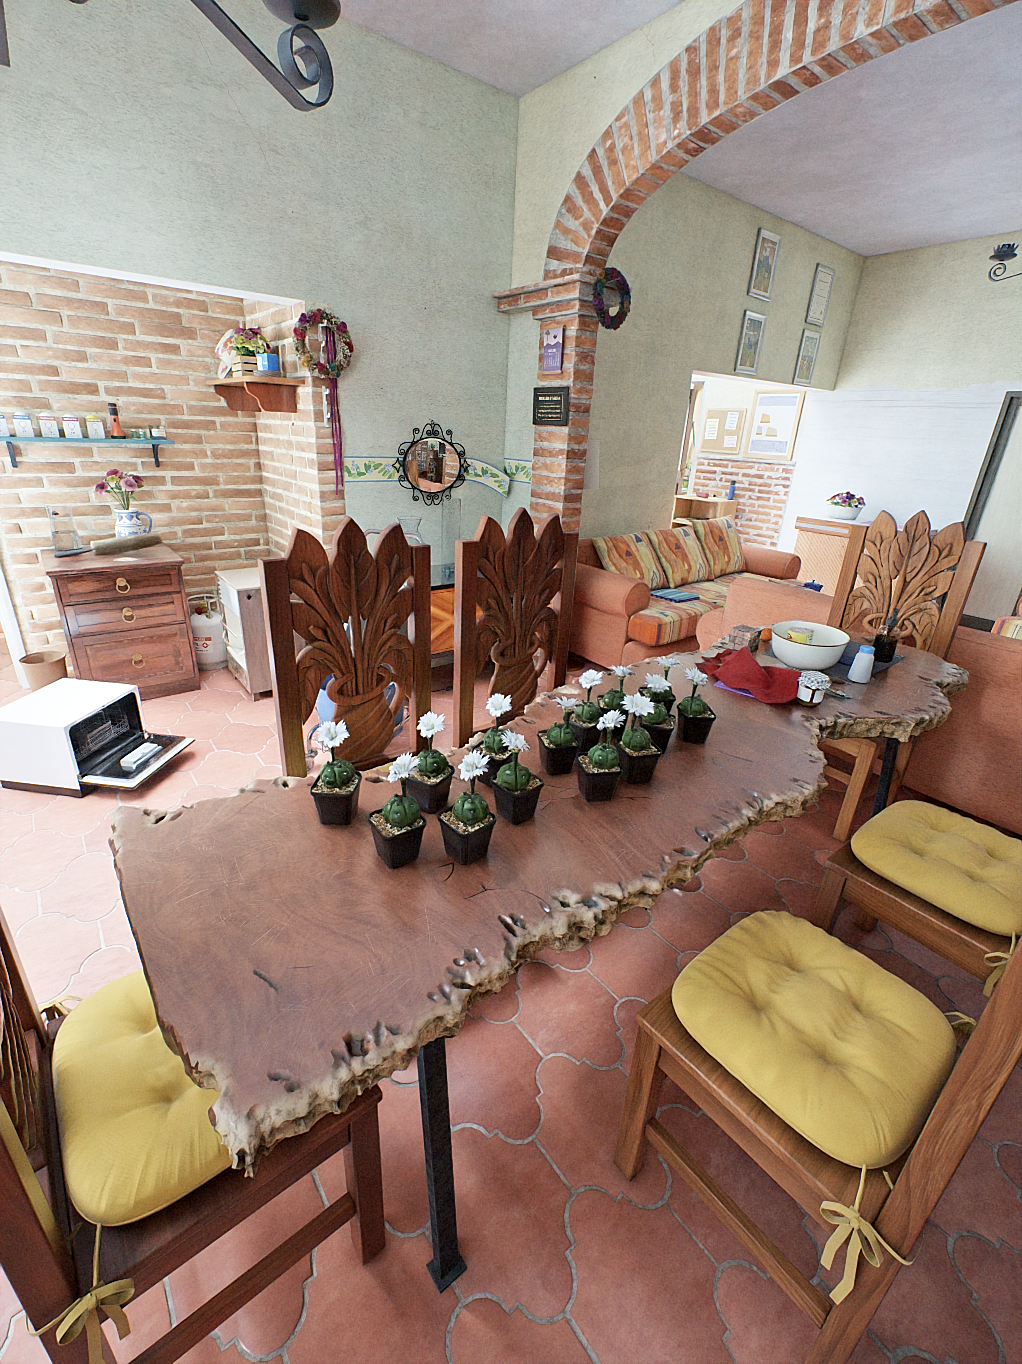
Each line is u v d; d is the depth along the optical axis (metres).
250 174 2.454
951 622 2.264
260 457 3.658
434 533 3.551
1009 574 4.977
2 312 2.788
